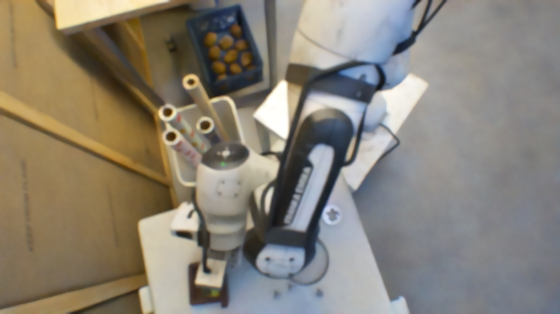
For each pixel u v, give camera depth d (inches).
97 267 30.92
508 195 62.59
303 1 75.50
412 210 62.03
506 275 58.61
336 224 28.96
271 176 18.47
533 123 66.59
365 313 26.94
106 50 40.18
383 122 37.89
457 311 57.08
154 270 28.06
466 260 59.41
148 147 56.36
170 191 61.40
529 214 61.54
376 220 61.60
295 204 14.43
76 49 39.83
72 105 35.13
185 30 73.70
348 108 13.20
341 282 27.63
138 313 36.26
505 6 74.56
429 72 70.07
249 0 75.75
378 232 60.99
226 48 70.97
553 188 62.85
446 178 63.65
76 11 34.17
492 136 65.92
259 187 18.71
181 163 48.49
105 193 36.61
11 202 22.83
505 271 58.80
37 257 23.76
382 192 63.05
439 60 70.85
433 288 58.17
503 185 63.14
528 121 66.73
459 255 59.67
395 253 59.91
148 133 58.60
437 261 59.43
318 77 12.57
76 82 37.47
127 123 49.77
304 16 13.02
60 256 26.25
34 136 27.33
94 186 34.69
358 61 12.41
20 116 25.84
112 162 41.05
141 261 40.64
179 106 68.54
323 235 28.72
